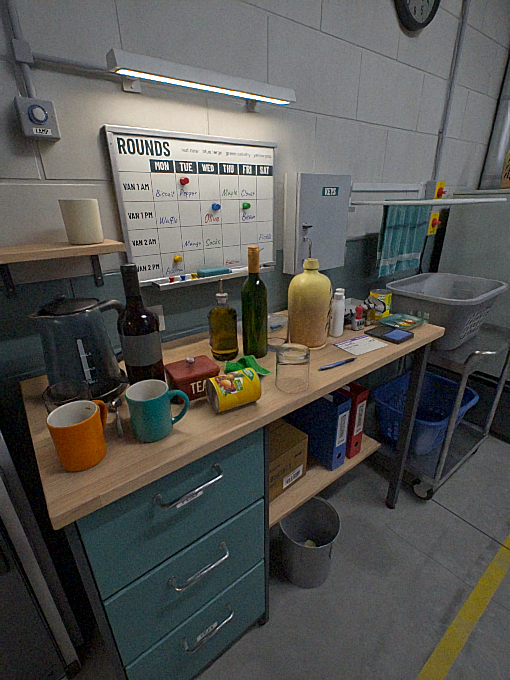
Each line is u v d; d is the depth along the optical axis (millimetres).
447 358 1312
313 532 1336
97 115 794
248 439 742
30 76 689
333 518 1228
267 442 791
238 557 863
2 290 787
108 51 770
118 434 654
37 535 844
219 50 915
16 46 658
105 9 744
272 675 986
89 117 786
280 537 1206
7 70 680
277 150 1126
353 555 1313
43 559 875
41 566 851
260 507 853
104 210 865
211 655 931
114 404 749
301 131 1161
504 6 1666
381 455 1471
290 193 1172
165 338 1088
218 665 1010
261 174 1100
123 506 591
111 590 635
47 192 781
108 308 789
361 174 1412
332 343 1047
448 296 1654
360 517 1469
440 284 1670
